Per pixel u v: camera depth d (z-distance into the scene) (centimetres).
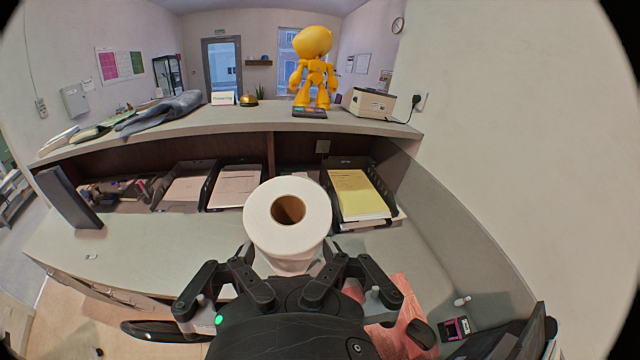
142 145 64.8
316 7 273.7
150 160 71.6
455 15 28.4
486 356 13.4
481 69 28.6
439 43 39.6
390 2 159.0
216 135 73.8
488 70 26.6
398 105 70.4
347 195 65.2
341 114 61.2
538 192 19.0
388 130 53.8
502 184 29.2
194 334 6.0
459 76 36.8
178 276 38.0
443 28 35.2
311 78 55.0
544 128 15.8
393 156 76.6
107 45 91.5
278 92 447.3
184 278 38.1
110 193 57.1
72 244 29.4
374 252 53.1
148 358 44.3
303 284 9.4
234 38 317.4
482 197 35.7
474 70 31.0
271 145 53.1
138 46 151.1
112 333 43.7
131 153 65.1
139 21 127.9
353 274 12.2
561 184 13.0
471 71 32.1
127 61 140.0
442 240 48.9
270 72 400.6
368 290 9.9
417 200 62.2
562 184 12.7
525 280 19.0
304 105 60.4
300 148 88.8
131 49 138.8
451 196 45.8
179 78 264.4
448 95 43.2
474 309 31.0
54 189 21.5
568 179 11.1
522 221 23.0
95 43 70.8
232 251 48.4
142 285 32.2
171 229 50.3
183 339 21.3
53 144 25.4
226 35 306.6
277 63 390.0
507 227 27.2
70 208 28.8
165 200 60.5
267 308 6.8
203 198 63.0
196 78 359.0
